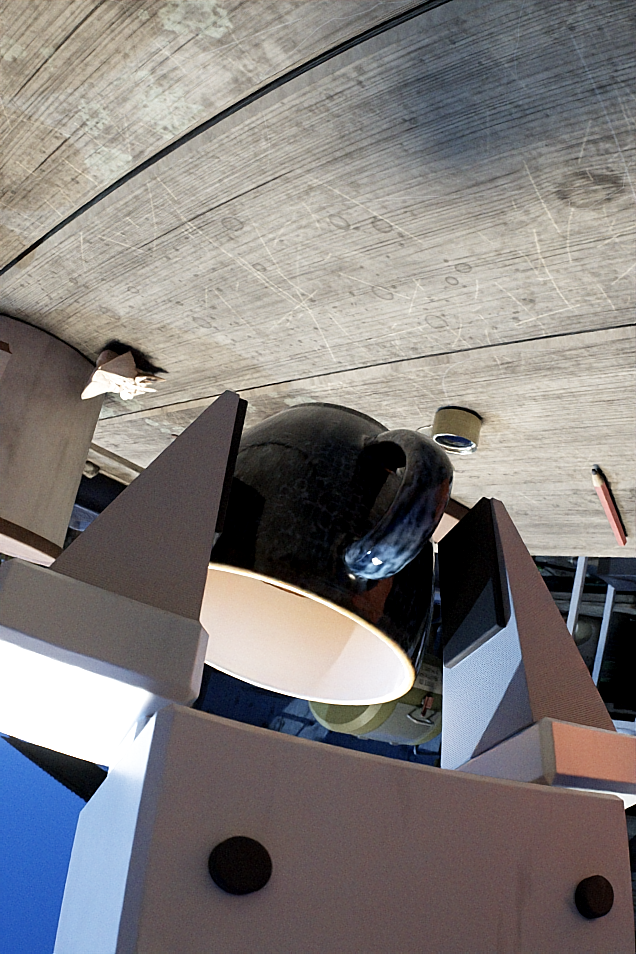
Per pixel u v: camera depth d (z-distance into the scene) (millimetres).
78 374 412
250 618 183
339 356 339
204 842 61
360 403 385
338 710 1965
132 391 407
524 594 129
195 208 252
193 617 94
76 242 293
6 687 85
